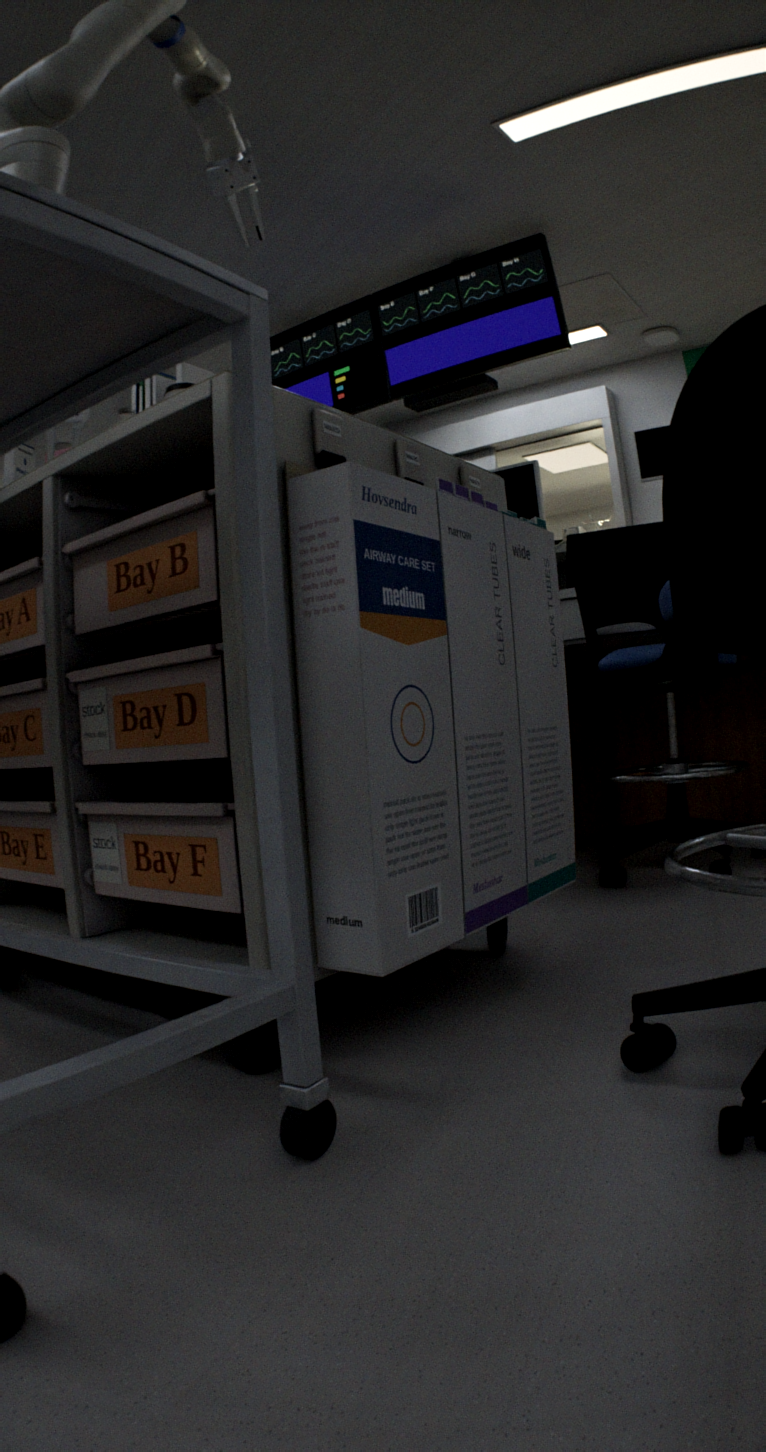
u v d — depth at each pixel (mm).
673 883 2022
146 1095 995
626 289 3900
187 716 1096
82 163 2544
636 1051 941
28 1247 616
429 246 3486
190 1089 1016
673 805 2190
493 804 1252
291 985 801
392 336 3770
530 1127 843
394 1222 674
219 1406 422
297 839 824
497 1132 841
